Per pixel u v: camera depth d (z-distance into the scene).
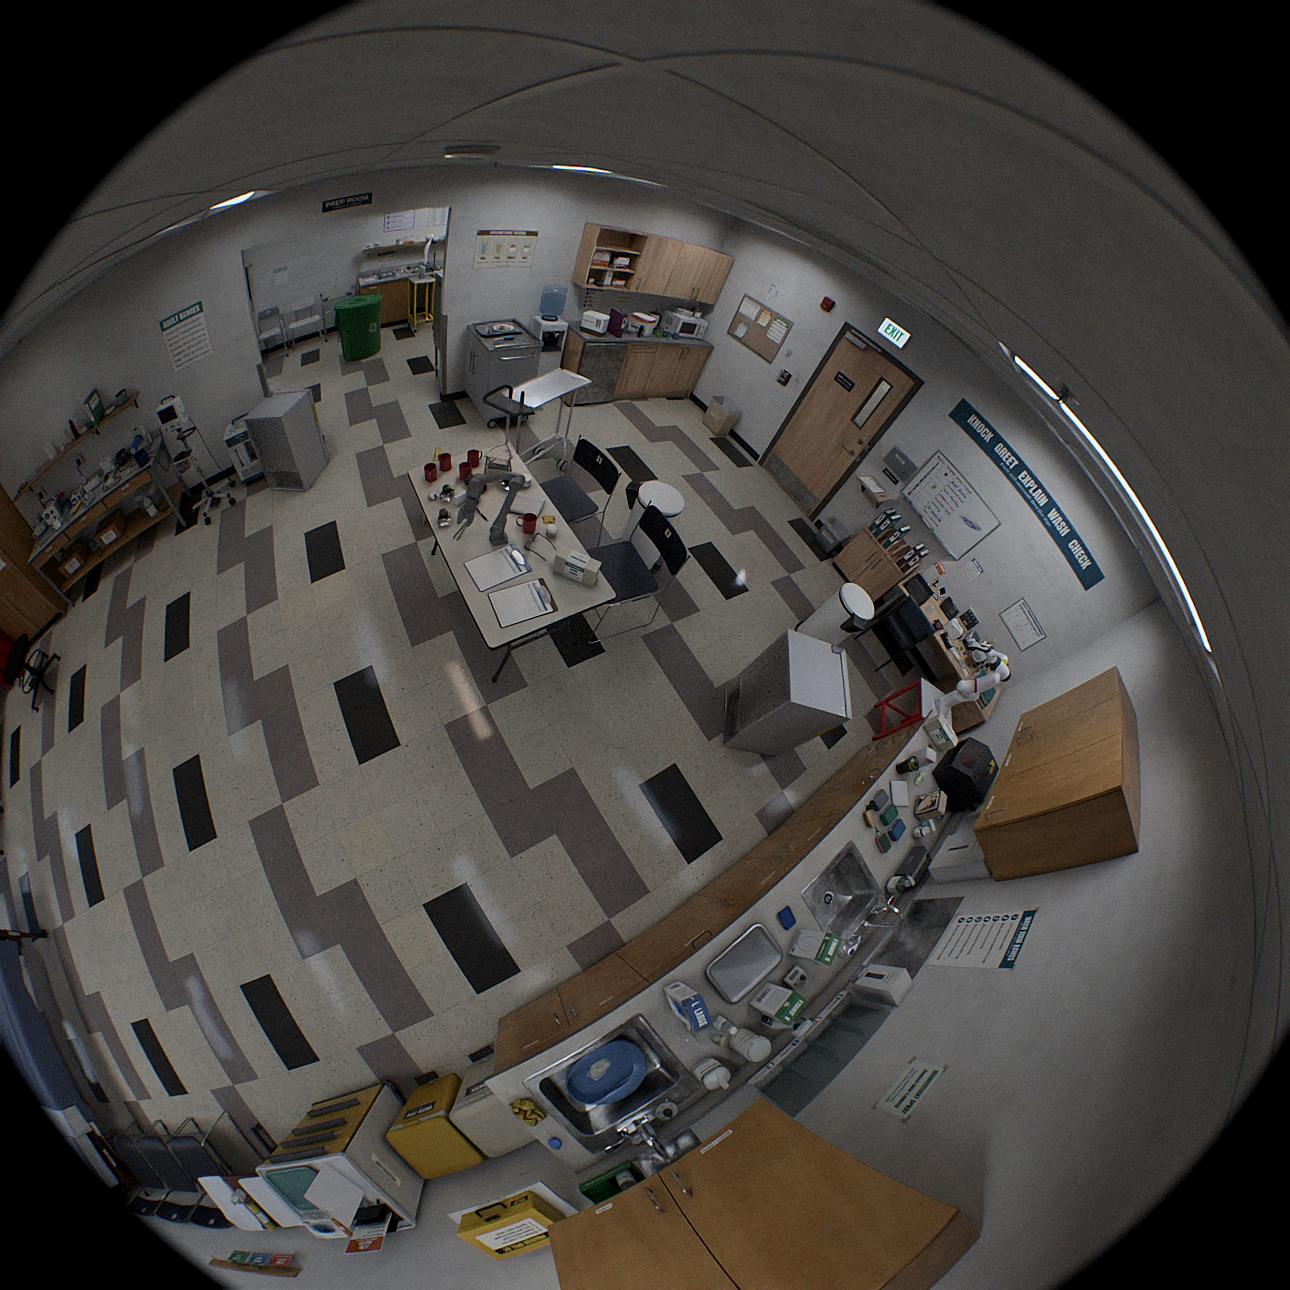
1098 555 1.948
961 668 3.045
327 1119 0.849
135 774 1.411
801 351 3.425
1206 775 0.516
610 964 1.863
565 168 1.565
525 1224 0.488
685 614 3.282
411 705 2.378
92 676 1.389
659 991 1.335
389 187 1.256
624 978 1.600
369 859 1.927
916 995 1.073
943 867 1.598
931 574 3.311
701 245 3.138
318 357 3.635
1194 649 0.705
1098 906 0.697
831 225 0.611
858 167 0.158
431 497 2.155
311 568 2.506
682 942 1.695
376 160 0.536
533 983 1.910
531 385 2.704
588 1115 1.108
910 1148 0.464
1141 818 0.763
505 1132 1.063
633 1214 0.445
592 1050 1.162
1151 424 0.152
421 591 2.713
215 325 1.287
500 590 2.050
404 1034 1.536
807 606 3.769
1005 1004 0.719
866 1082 0.821
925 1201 0.199
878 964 1.414
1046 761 1.287
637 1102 1.117
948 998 0.941
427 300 4.191
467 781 2.302
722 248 3.248
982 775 1.984
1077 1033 0.403
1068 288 0.106
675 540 2.539
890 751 2.463
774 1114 0.671
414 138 0.298
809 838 2.038
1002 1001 0.740
